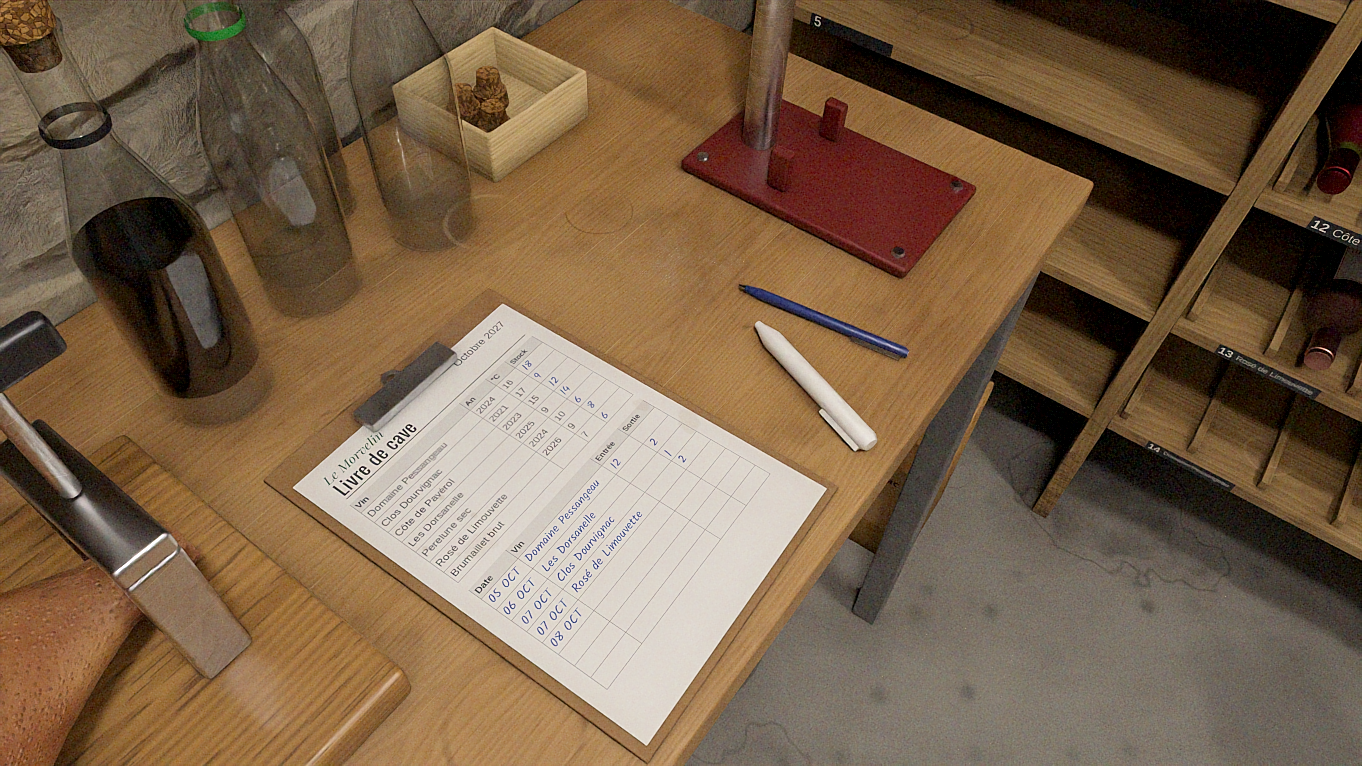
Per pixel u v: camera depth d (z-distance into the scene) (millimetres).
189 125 738
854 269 785
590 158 864
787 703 1461
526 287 758
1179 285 1241
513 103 903
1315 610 1592
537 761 527
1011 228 824
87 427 658
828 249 799
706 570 601
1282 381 1237
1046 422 1824
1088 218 1408
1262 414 1471
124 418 664
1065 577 1615
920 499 1252
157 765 491
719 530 619
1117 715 1467
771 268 782
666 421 674
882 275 781
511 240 792
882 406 695
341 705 514
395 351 711
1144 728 1456
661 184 845
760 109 829
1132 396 1464
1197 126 1183
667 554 607
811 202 818
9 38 449
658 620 578
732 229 811
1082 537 1666
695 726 543
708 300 756
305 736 503
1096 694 1487
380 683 522
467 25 931
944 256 799
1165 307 1274
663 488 638
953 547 1644
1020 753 1425
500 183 838
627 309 747
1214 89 1236
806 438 674
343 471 638
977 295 771
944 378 714
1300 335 1272
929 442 1167
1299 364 1238
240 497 627
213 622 495
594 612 580
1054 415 1836
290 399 680
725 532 619
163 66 698
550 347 714
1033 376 1504
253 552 569
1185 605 1590
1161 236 1388
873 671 1498
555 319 738
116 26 656
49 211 681
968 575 1611
